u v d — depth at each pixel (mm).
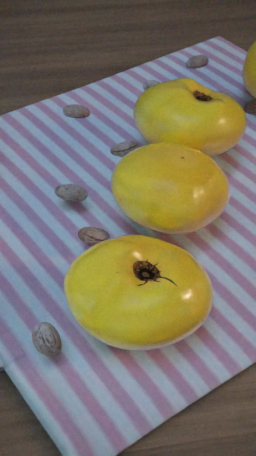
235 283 432
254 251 452
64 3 735
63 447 350
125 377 381
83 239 425
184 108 454
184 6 731
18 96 603
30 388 375
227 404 377
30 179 509
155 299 336
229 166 523
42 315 412
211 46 662
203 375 383
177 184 397
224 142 465
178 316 337
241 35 686
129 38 681
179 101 457
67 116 570
